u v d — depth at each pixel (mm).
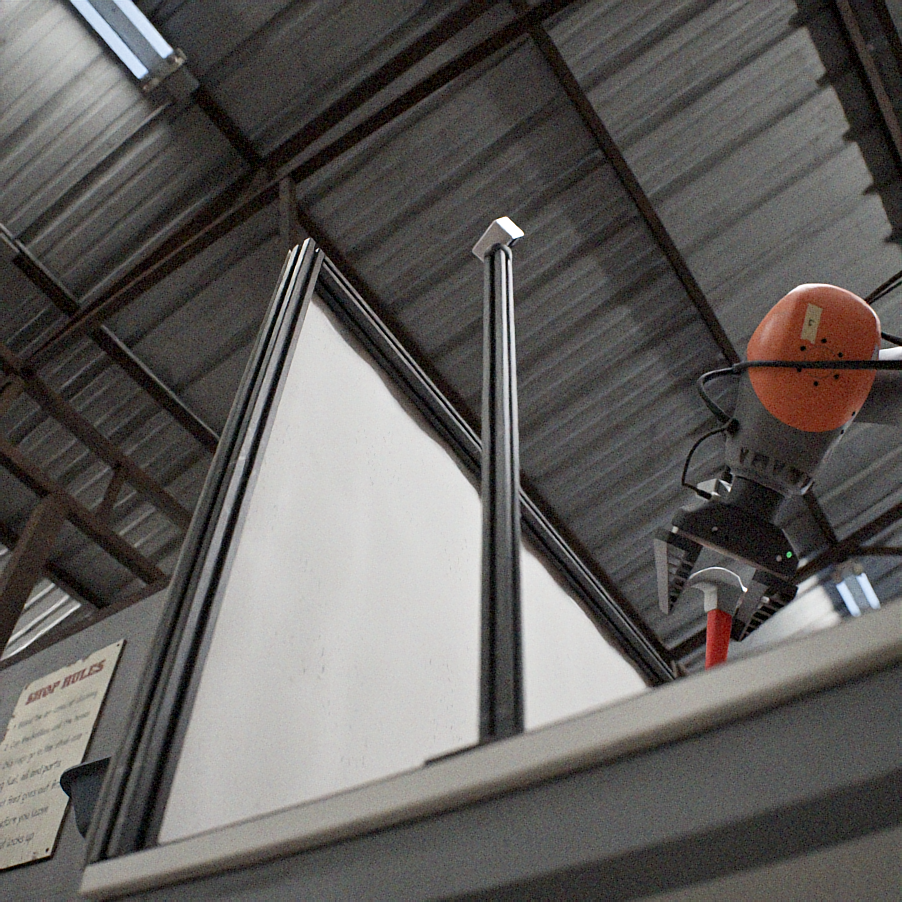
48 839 1882
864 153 3965
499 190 3808
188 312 3869
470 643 1146
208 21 3271
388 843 437
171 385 4044
